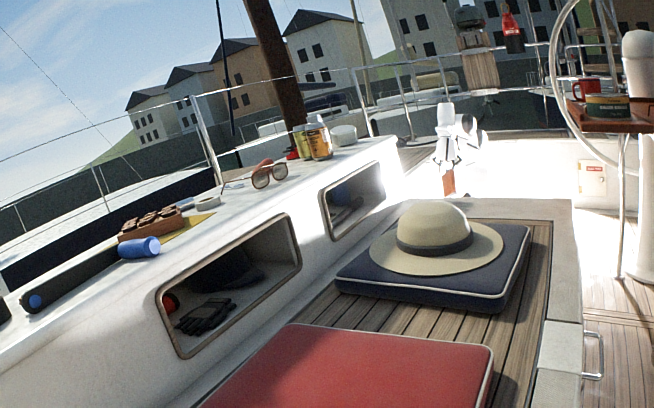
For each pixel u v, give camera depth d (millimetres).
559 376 437
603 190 1541
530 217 899
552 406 404
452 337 616
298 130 1152
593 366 847
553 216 854
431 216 753
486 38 1875
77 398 619
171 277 716
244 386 617
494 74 1986
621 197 954
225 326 807
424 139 2560
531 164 1845
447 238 735
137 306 676
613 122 514
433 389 463
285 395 565
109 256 732
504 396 460
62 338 593
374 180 1422
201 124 1696
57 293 659
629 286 1018
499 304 597
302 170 1046
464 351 500
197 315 904
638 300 937
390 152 1268
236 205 868
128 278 648
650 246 943
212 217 832
